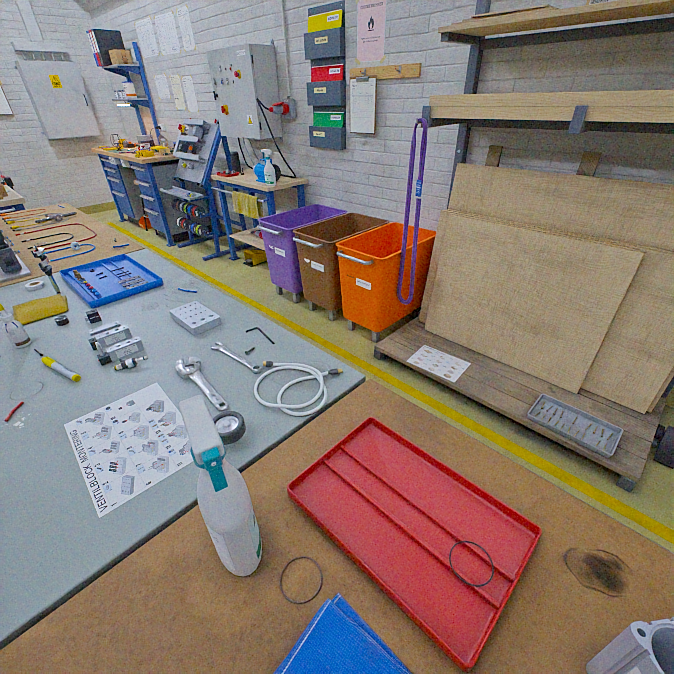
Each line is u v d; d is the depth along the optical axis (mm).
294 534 506
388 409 701
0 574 473
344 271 2283
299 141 2957
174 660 396
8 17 4137
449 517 516
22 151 4631
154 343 910
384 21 2095
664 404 1769
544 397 1809
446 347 2207
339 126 2594
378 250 2554
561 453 1656
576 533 497
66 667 393
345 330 2560
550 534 497
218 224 4278
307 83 2598
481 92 1900
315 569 468
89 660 398
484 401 1825
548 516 518
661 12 1301
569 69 1621
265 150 2724
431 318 2310
